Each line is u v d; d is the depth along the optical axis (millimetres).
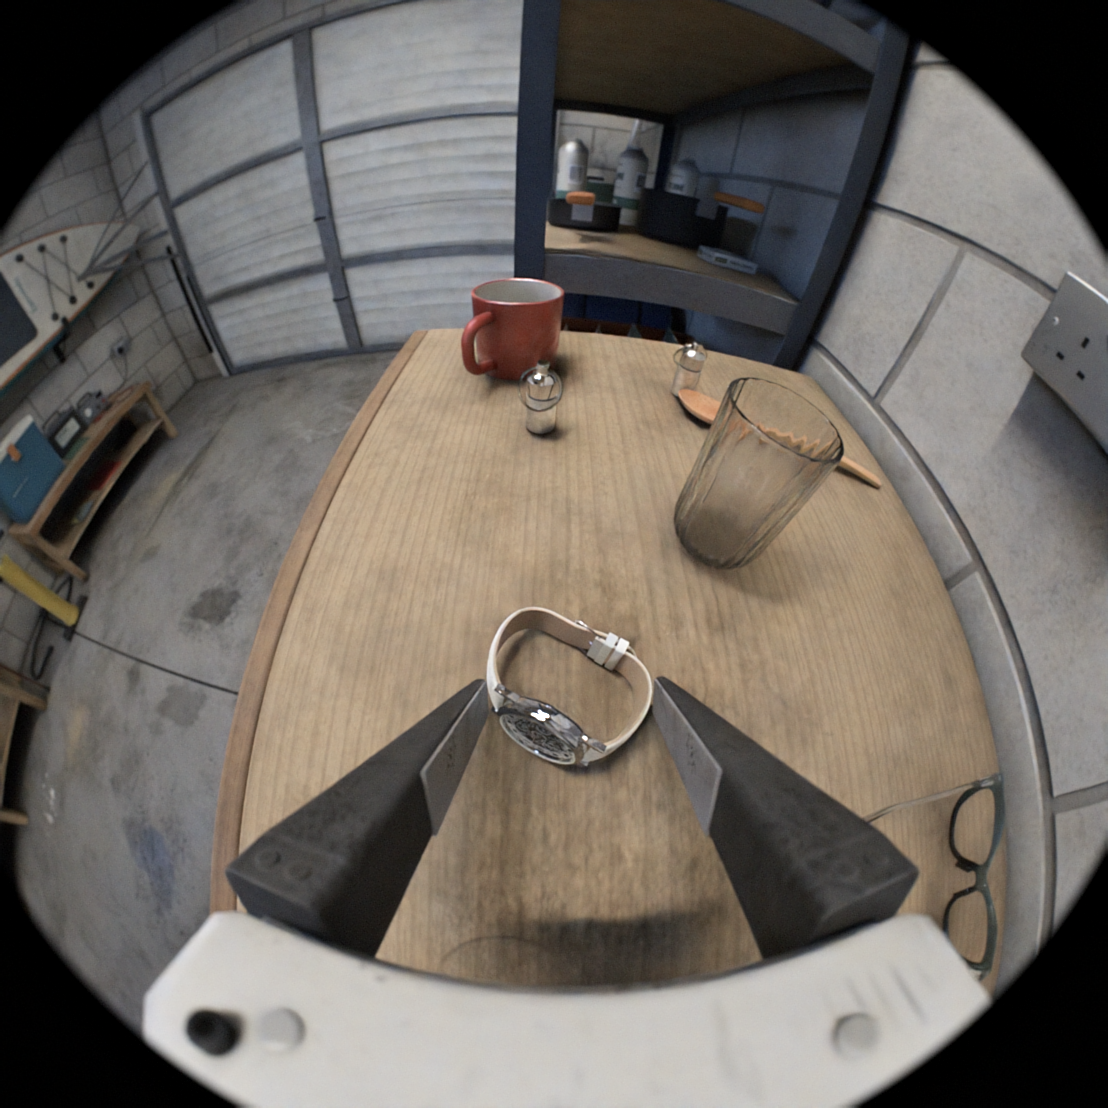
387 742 150
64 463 820
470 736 121
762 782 64
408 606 190
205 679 877
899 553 235
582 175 530
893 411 280
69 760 527
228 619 1008
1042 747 88
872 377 303
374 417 286
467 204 1352
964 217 107
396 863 57
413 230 1447
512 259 1635
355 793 64
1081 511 80
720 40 149
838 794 136
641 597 201
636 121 878
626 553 218
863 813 127
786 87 199
